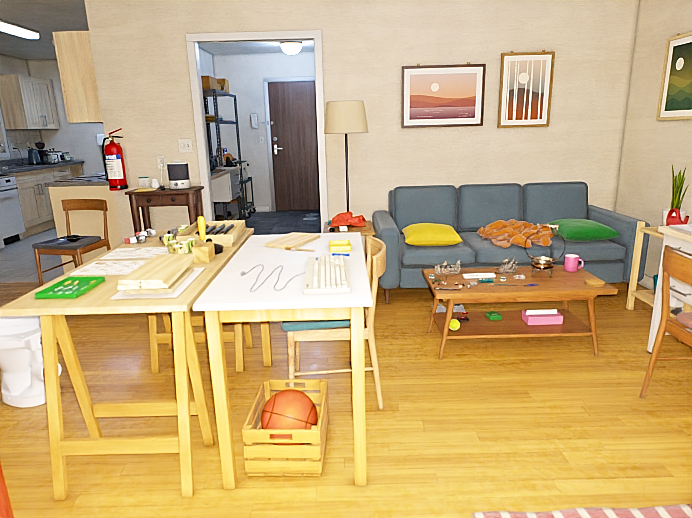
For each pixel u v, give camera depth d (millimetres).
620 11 4012
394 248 3594
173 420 2329
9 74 7137
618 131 4262
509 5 3998
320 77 4125
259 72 7595
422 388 2552
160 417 2357
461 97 4176
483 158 4318
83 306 1656
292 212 8045
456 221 4175
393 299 3874
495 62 4111
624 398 2410
